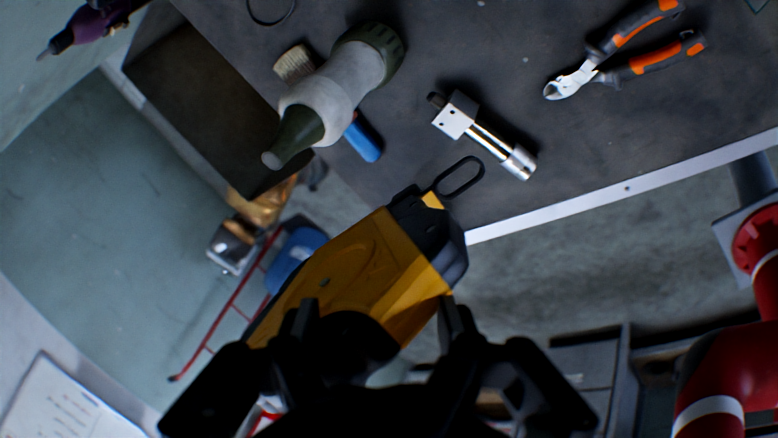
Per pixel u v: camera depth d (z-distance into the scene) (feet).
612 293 6.155
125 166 7.154
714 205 4.267
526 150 1.555
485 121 1.532
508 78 1.417
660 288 5.637
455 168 0.982
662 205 4.679
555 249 6.013
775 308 1.496
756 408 1.167
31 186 5.705
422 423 0.352
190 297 7.470
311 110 1.154
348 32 1.389
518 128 1.546
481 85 1.481
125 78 6.978
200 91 3.153
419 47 1.466
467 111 1.487
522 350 0.494
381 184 2.049
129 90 7.194
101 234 6.547
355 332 0.606
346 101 1.205
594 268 5.950
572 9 1.137
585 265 5.985
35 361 5.035
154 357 6.645
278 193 5.501
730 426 0.984
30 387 4.781
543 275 6.506
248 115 3.419
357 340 0.599
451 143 1.723
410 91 1.619
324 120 1.170
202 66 3.211
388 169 1.962
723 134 1.145
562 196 1.680
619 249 5.492
